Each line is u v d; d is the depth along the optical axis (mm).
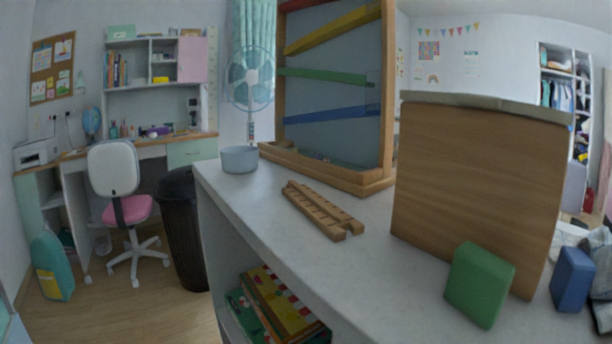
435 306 137
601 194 1329
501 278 99
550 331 74
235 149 505
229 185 378
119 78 1364
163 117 1824
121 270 1215
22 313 393
